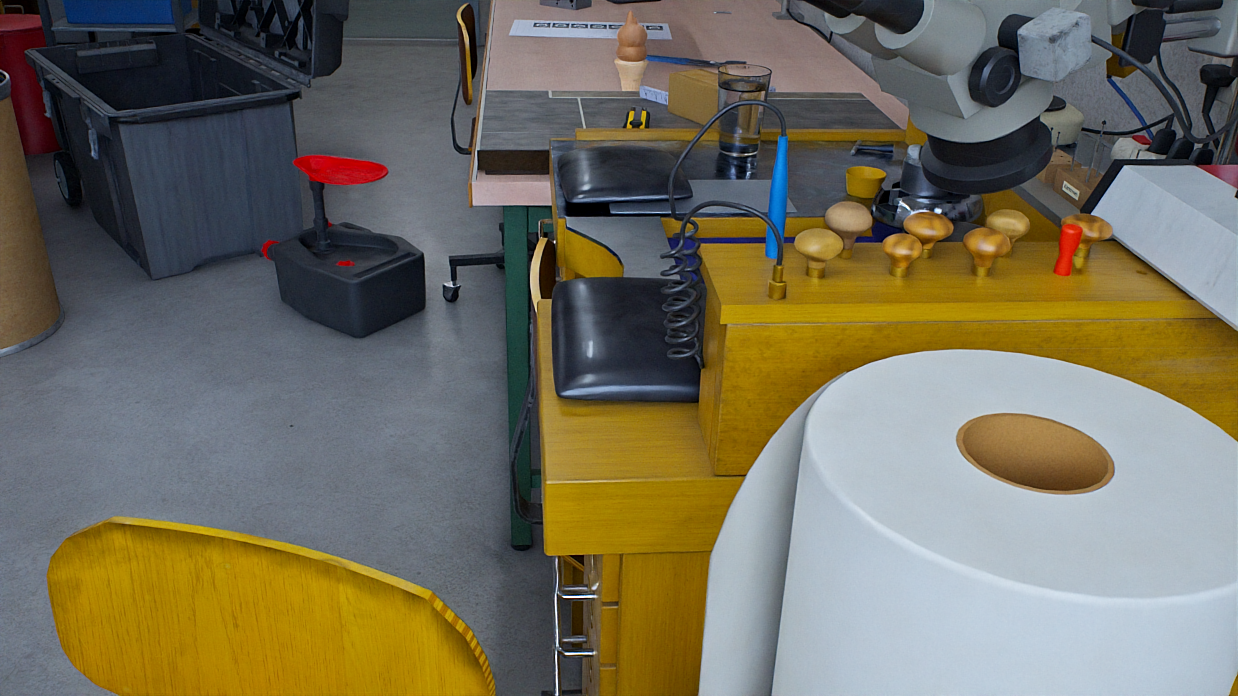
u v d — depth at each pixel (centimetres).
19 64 406.6
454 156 434.1
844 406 57.4
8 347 275.1
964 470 52.3
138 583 93.3
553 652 106.8
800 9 328.7
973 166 86.3
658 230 133.4
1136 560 46.3
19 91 410.4
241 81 350.6
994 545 46.9
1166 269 78.0
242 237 330.3
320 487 227.1
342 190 394.1
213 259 331.5
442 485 229.0
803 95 209.7
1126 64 91.2
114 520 91.2
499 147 173.8
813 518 53.2
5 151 262.9
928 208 121.4
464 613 193.6
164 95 386.7
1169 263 77.9
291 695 94.9
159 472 230.5
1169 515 49.4
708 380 80.9
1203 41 98.8
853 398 58.2
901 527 48.0
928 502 49.7
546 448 82.2
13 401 255.0
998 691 47.2
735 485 79.8
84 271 323.2
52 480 226.8
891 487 50.7
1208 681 47.7
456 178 409.7
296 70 327.3
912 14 73.4
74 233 349.9
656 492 79.5
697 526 81.2
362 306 284.4
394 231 359.1
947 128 84.1
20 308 275.0
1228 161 113.3
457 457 238.7
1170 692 46.8
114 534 91.4
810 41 279.2
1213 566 46.1
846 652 52.2
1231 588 45.0
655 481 79.1
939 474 52.0
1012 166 85.4
